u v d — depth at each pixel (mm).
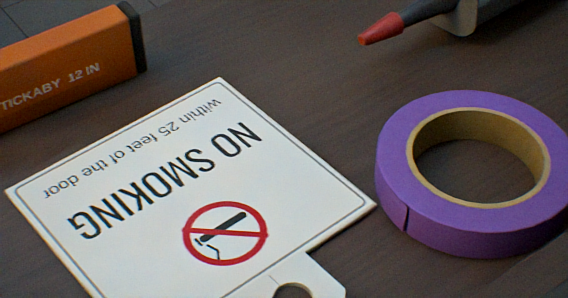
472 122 555
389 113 582
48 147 564
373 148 560
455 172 544
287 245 500
